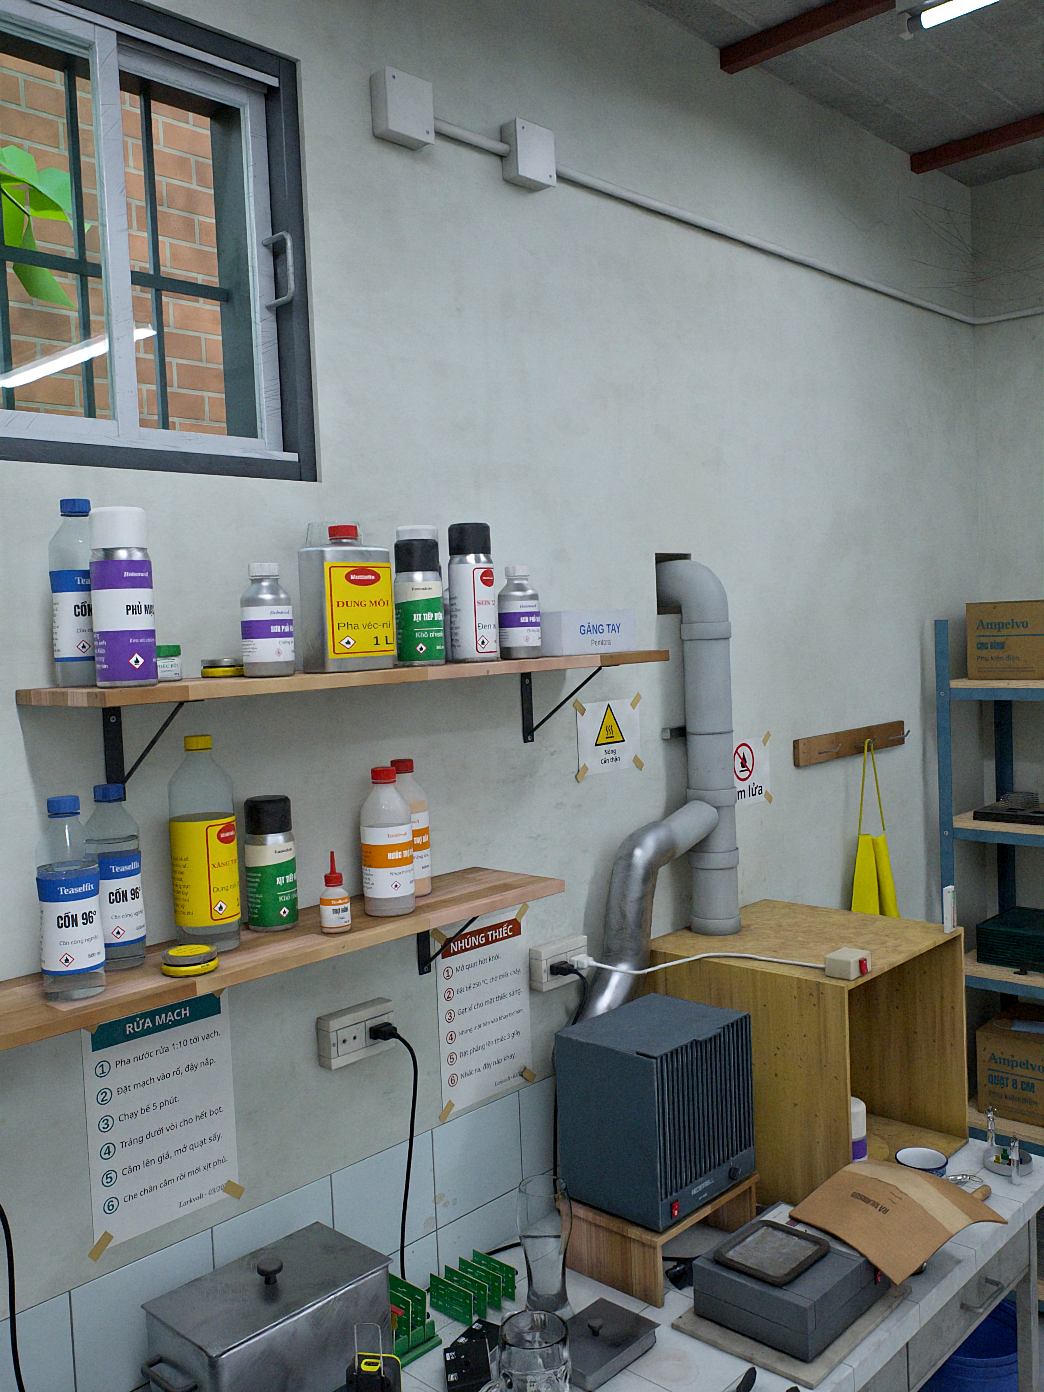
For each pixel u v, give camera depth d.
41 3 1.471
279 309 1.756
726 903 2.329
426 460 1.910
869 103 2.787
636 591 2.299
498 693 2.030
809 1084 2.038
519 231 2.061
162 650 1.478
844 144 2.867
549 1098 2.124
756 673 2.602
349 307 1.797
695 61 2.429
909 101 2.785
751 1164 1.988
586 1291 1.872
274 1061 1.707
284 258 1.740
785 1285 1.699
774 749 2.656
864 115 2.853
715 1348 1.712
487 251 2.006
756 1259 1.764
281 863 1.602
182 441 1.650
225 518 1.645
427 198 1.909
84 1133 1.503
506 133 2.014
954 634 3.320
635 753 2.297
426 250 1.908
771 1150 2.099
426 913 1.671
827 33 2.356
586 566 2.193
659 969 2.242
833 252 2.832
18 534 1.439
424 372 1.906
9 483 1.431
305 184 1.743
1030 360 3.300
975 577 3.419
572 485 2.164
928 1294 1.825
